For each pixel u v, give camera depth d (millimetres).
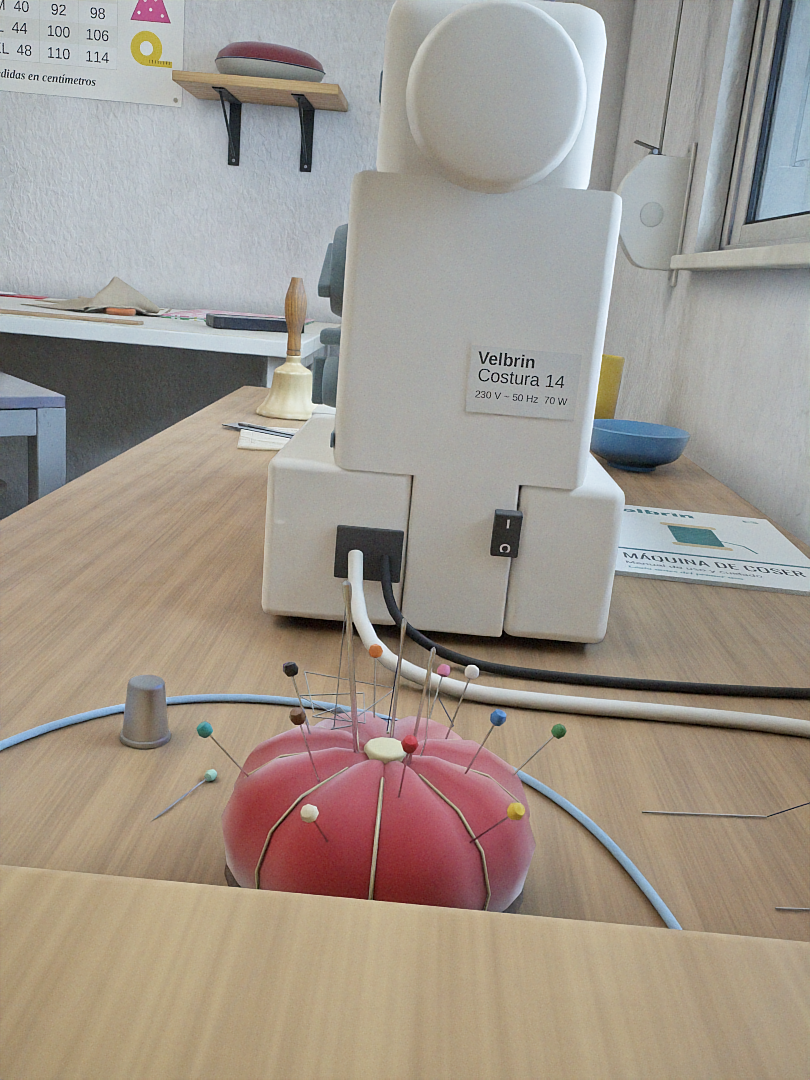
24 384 1374
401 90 423
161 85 2025
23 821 308
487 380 452
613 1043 87
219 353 2164
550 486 464
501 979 93
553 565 474
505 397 454
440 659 468
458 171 402
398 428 460
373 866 238
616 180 1979
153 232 2102
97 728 371
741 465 1040
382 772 262
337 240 496
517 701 419
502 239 437
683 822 342
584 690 447
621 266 1837
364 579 477
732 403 1090
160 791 332
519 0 416
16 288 2142
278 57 1851
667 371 1404
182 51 2007
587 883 301
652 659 492
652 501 872
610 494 465
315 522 473
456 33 388
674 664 488
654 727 415
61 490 725
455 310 445
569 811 339
